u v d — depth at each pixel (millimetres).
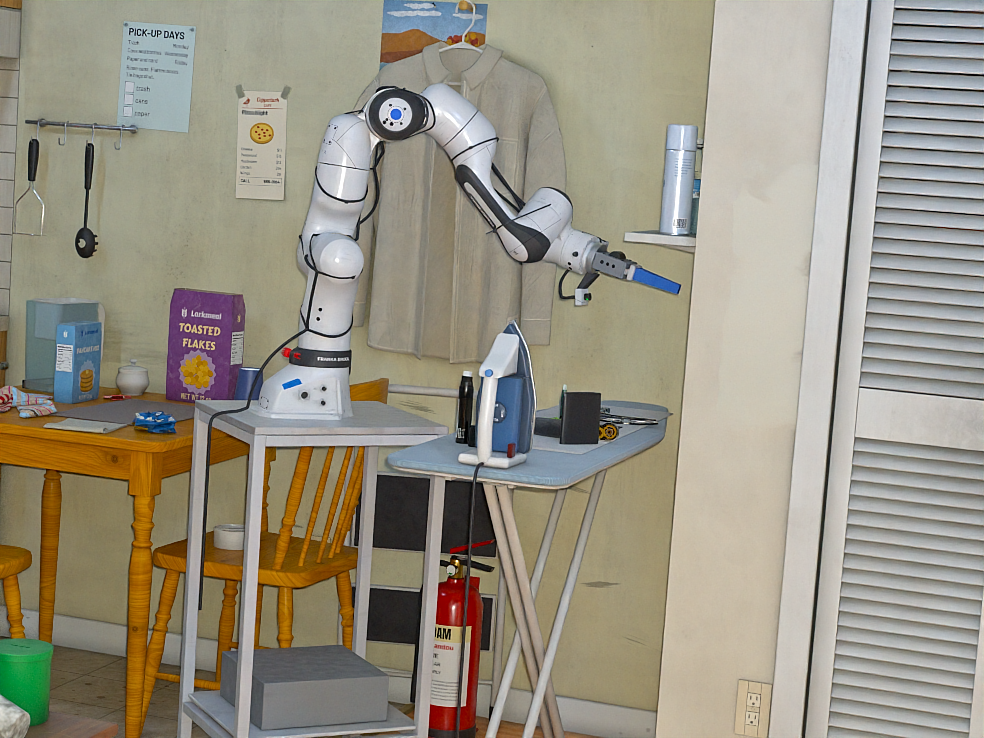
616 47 4838
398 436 4100
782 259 3962
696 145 4141
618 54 4838
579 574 4983
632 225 4862
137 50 5269
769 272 3973
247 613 3998
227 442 4928
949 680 3952
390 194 4972
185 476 5329
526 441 3705
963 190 3867
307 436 4008
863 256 3931
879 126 3899
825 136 3898
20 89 5398
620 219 4871
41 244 5416
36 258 5425
